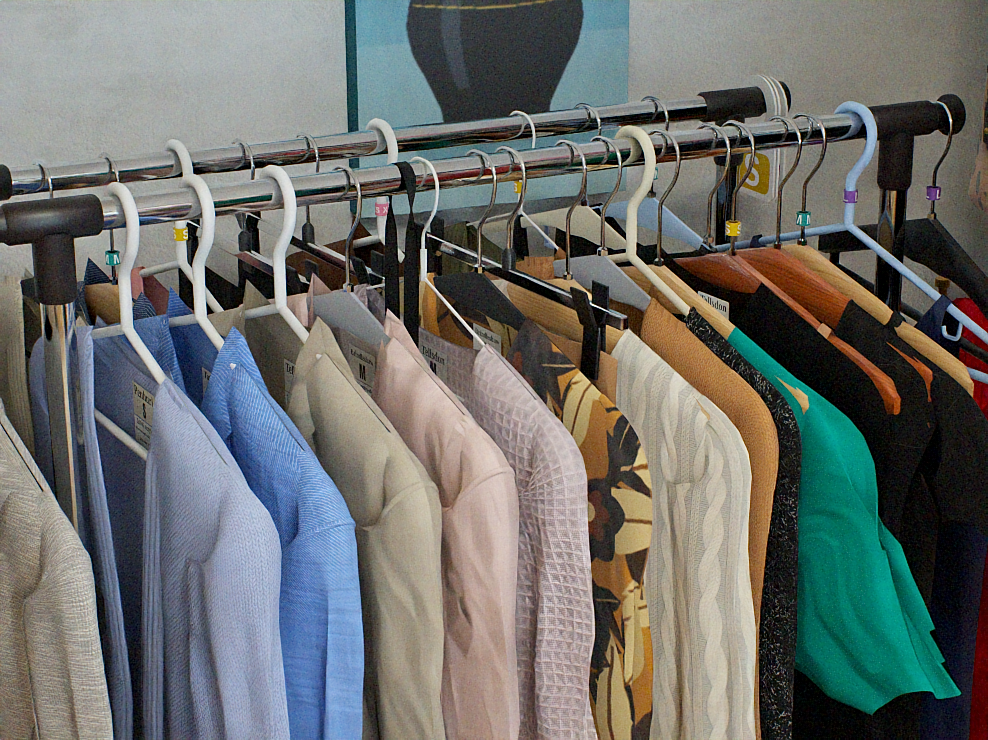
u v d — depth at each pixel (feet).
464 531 4.827
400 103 7.016
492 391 5.081
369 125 6.217
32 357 5.674
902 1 7.862
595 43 7.251
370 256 6.461
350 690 4.723
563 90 7.254
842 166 7.970
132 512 5.346
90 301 6.084
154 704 5.209
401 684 4.856
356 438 4.844
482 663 4.920
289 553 4.702
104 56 6.675
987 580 7.075
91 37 6.639
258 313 5.322
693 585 5.233
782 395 5.208
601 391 5.191
